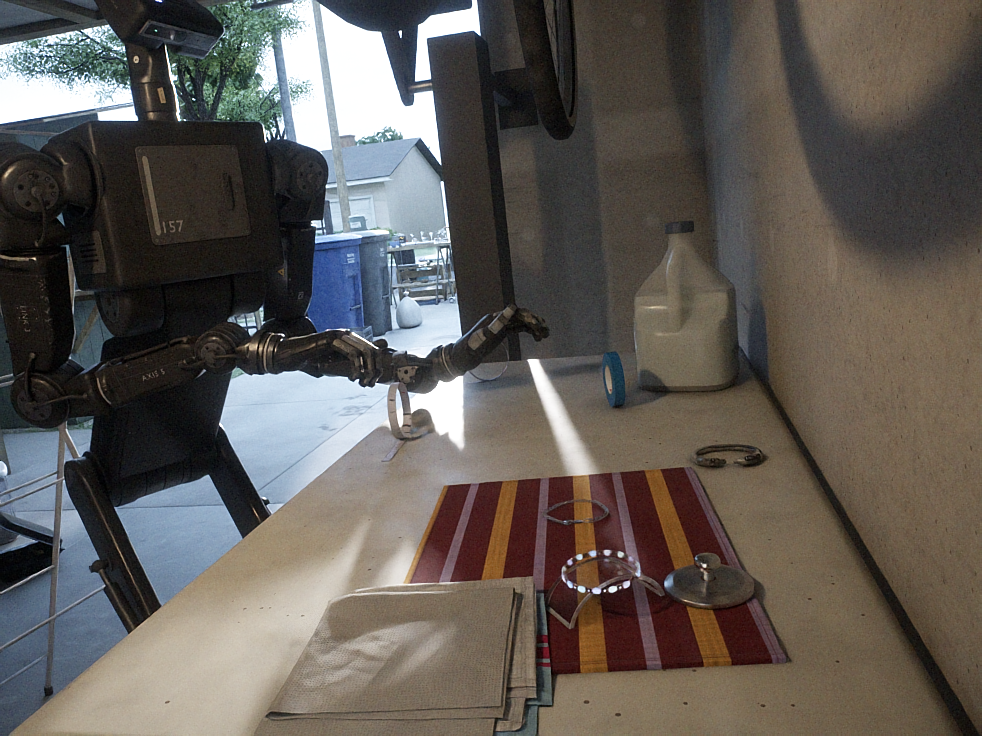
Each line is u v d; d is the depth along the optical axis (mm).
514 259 2627
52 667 1929
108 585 1343
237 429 4492
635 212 2519
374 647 555
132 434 1371
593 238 2562
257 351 1109
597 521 763
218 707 533
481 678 509
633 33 2412
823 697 473
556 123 1382
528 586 621
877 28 554
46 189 1053
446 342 6796
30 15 3263
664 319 1242
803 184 870
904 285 535
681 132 2443
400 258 12881
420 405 1344
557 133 1430
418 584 637
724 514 755
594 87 2467
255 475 3575
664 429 1050
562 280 2610
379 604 611
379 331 7640
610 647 545
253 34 9722
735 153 1552
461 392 1408
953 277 444
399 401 4740
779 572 631
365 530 816
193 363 1129
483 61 1809
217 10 10761
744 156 1405
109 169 1104
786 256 1022
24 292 1103
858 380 683
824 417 846
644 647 541
